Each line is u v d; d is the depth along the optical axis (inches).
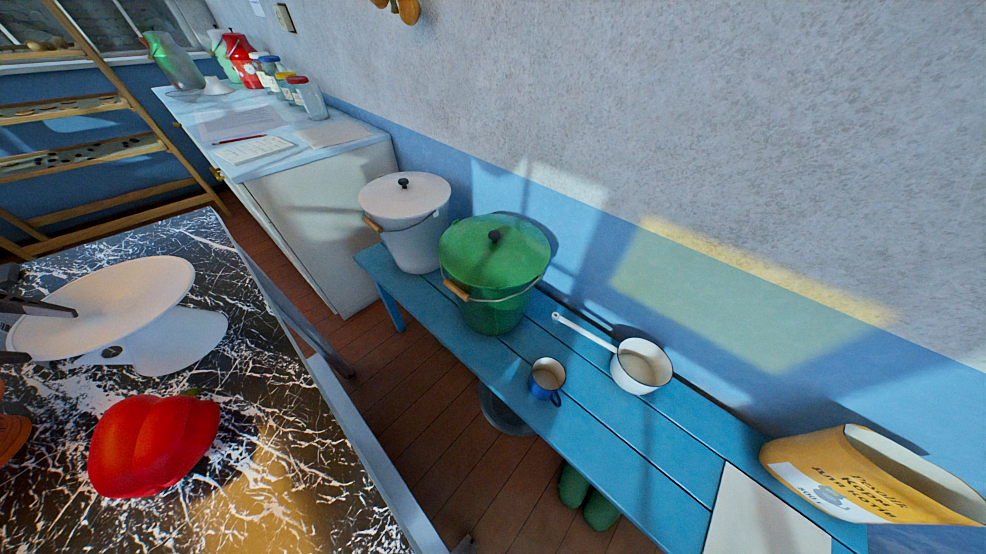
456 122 31.12
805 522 20.43
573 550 33.09
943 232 13.00
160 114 71.61
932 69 11.05
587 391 26.97
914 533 21.54
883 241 14.41
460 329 31.58
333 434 11.63
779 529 20.12
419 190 31.42
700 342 25.22
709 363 25.80
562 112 22.24
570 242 29.34
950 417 16.40
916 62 11.20
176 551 9.12
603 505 34.45
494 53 23.44
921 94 11.50
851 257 15.55
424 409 43.84
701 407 26.18
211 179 85.21
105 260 18.51
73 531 9.39
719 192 18.06
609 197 23.50
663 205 20.88
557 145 24.15
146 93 68.37
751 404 25.15
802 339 19.46
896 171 12.96
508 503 36.00
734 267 19.89
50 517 9.62
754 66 14.14
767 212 16.96
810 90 13.36
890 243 14.29
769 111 14.64
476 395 45.57
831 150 13.93
